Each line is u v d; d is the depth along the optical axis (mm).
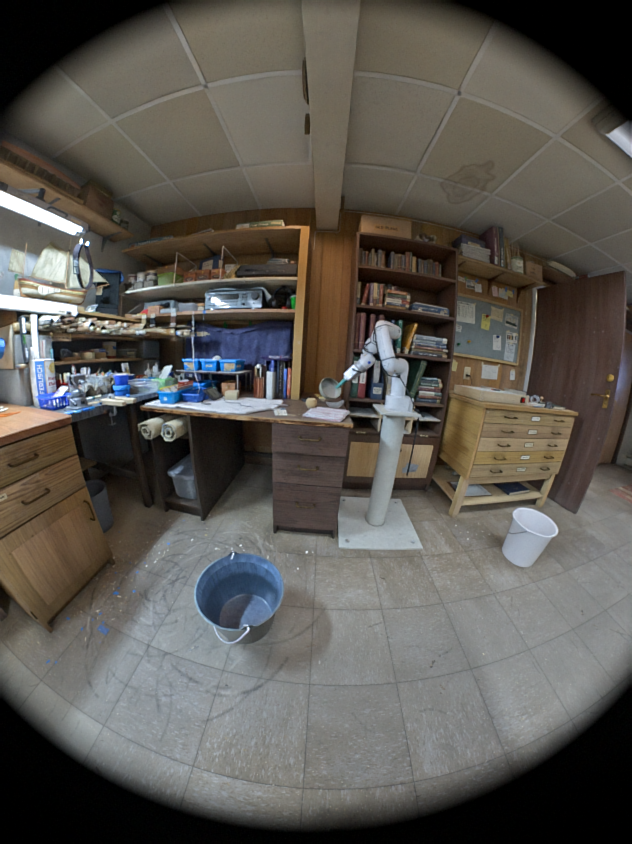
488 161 731
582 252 1080
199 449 1177
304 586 853
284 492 1102
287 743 265
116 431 1612
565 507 1190
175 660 450
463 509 1398
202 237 1303
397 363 1039
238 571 765
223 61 358
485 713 263
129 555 832
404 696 385
